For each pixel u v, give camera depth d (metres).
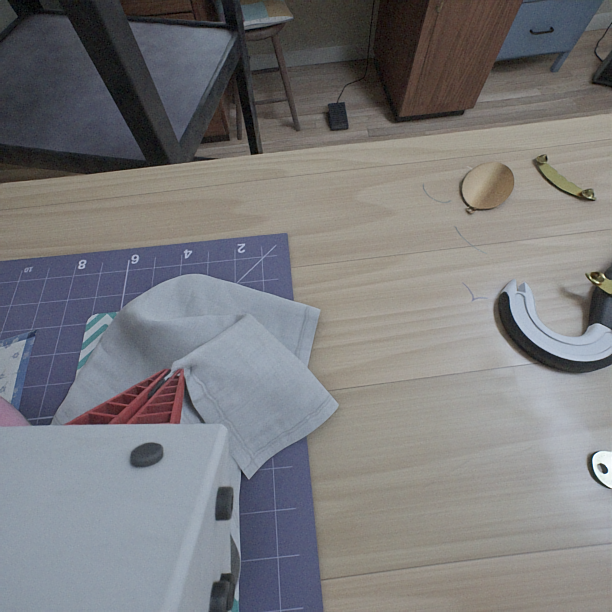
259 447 0.226
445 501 0.223
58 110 0.791
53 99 0.811
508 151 0.365
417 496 0.225
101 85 0.831
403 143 0.376
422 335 0.275
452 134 0.380
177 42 0.908
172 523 0.050
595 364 0.250
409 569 0.208
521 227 0.319
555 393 0.251
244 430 0.218
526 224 0.321
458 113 1.734
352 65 1.973
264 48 1.896
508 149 0.366
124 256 0.316
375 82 1.892
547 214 0.325
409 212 0.332
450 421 0.245
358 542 0.215
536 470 0.229
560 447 0.235
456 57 1.433
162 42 0.910
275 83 1.920
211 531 0.060
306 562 0.208
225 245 0.318
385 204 0.337
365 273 0.303
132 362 0.258
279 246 0.315
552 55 1.938
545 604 0.199
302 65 1.989
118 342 0.259
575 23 1.645
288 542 0.213
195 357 0.192
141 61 0.542
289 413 0.231
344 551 0.213
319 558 0.212
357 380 0.261
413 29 1.390
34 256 0.324
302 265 0.309
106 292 0.299
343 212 0.335
